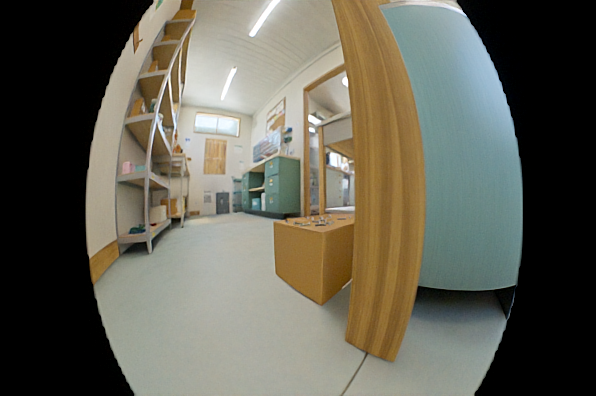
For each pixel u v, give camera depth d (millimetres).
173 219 2371
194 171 3169
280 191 2382
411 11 126
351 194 4336
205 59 1621
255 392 157
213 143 3526
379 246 230
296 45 1959
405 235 193
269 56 2158
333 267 465
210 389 123
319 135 1044
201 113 3085
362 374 188
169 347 144
